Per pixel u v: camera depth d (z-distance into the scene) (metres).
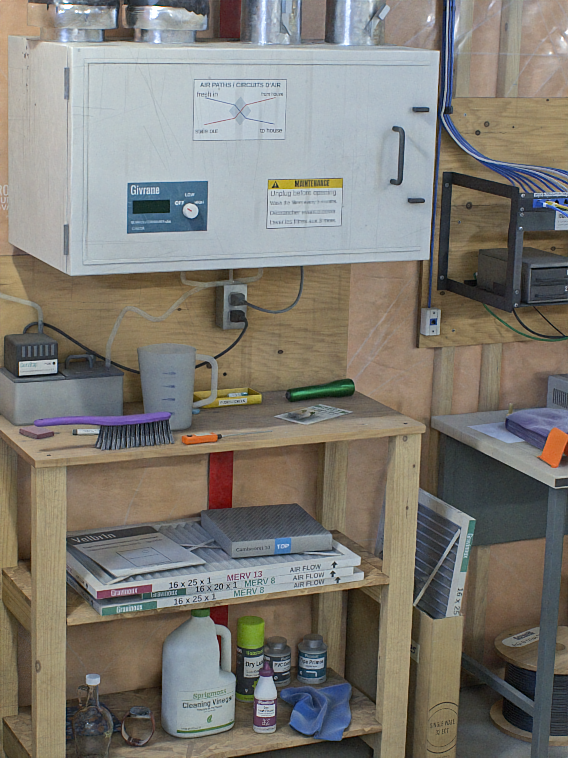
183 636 3.951
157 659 4.262
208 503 4.248
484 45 4.281
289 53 3.539
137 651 4.227
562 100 4.376
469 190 4.319
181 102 3.464
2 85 3.799
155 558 3.890
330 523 4.320
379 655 4.079
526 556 4.665
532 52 4.346
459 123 4.266
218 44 3.626
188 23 3.591
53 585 3.658
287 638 4.401
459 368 4.468
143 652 4.236
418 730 4.128
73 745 3.925
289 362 4.216
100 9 3.510
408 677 4.090
